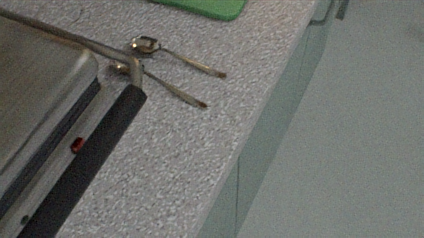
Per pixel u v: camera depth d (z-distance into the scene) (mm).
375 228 1295
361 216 1318
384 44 1736
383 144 1464
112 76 512
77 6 588
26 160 348
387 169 1408
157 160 442
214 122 468
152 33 552
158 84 502
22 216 369
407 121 1515
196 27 556
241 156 735
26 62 377
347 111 1549
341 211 1330
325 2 1024
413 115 1529
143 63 522
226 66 515
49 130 363
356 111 1548
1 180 327
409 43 1734
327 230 1296
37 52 383
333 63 1686
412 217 1311
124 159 444
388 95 1585
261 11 569
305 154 1452
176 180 428
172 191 421
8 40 393
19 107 348
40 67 373
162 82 490
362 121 1522
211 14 560
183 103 484
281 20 558
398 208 1329
